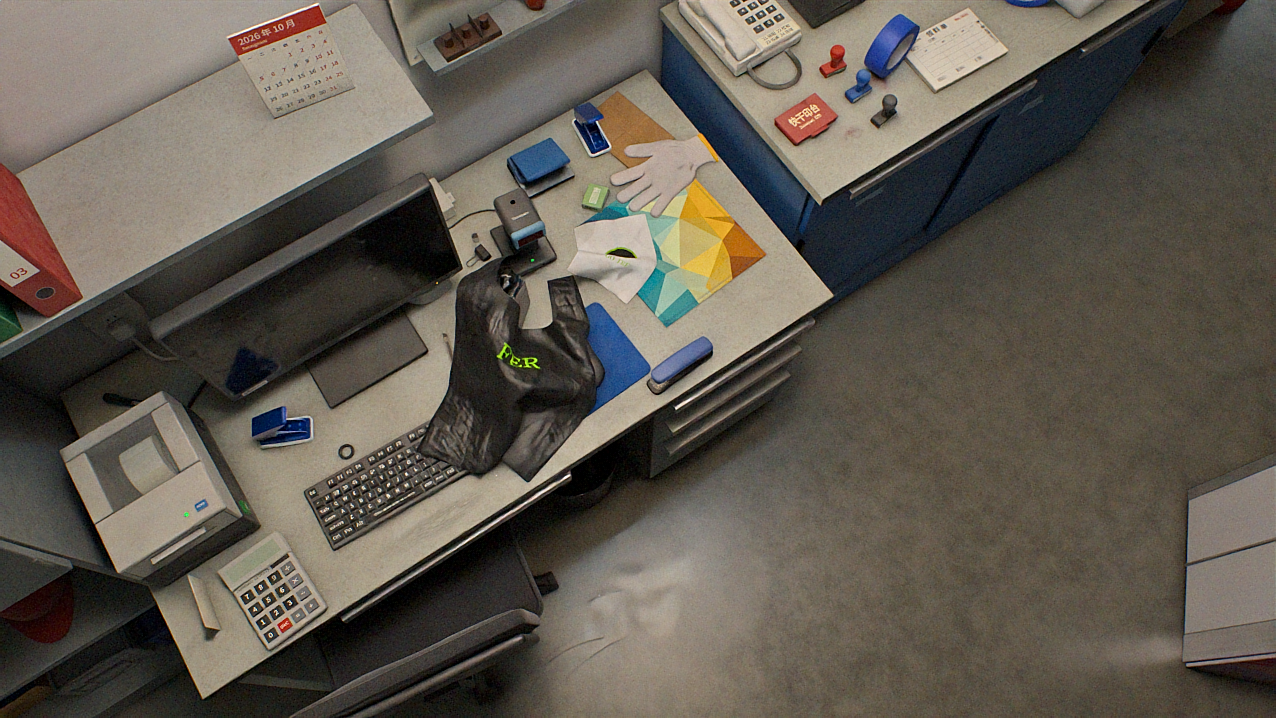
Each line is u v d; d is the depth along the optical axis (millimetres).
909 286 2725
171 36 1321
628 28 1940
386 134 1369
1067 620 2382
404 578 1720
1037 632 2371
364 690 1471
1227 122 2939
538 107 1983
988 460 2535
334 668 1901
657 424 2003
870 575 2423
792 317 1867
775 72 1876
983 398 2600
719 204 1956
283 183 1339
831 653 2352
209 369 1571
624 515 2479
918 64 1866
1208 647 2244
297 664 2075
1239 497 2258
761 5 1887
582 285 1891
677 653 2352
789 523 2472
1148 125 2933
